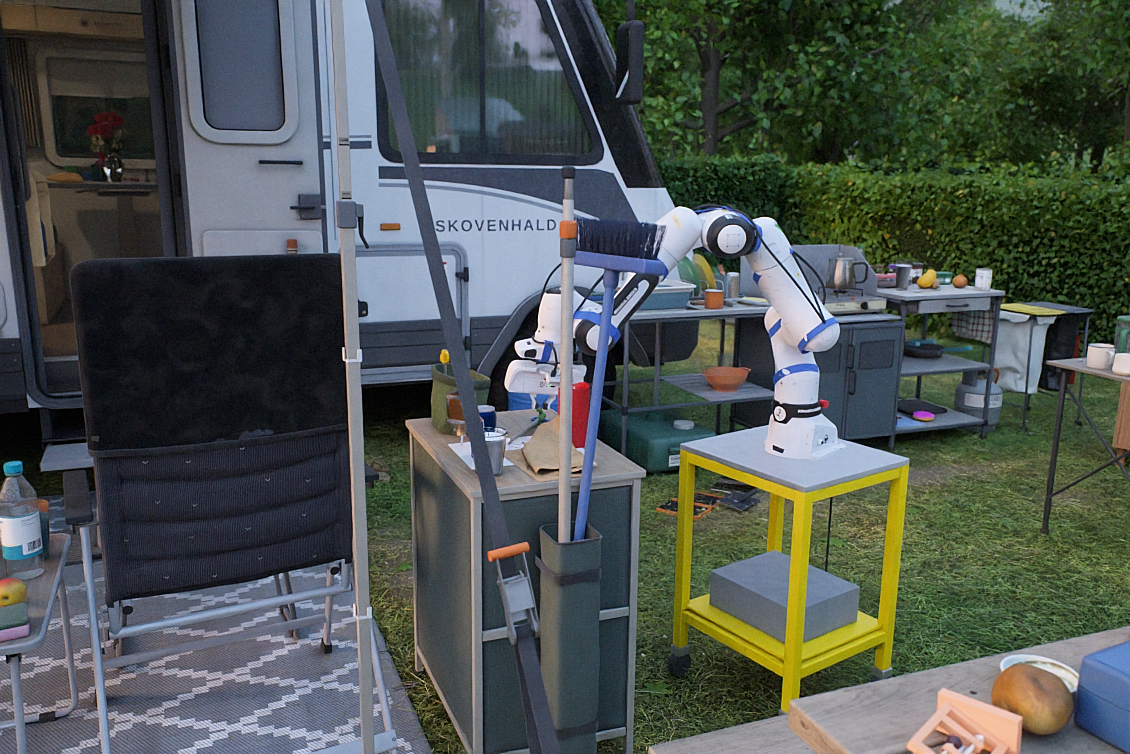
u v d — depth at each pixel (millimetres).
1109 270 6433
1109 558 3583
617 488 2155
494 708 2157
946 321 7866
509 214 4557
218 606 3101
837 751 1149
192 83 3836
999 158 36035
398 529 3737
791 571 2308
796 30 13239
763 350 4779
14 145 3791
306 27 3907
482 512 2041
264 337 2040
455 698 2311
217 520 2118
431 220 1505
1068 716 1146
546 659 2090
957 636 2978
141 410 1953
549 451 2208
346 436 2182
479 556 2052
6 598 1960
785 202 9826
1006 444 5032
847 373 4648
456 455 2246
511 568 1418
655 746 1642
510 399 4301
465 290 4546
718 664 2784
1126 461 4783
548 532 2088
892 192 8313
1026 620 3073
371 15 1552
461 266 4514
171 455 2001
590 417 2057
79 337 1876
